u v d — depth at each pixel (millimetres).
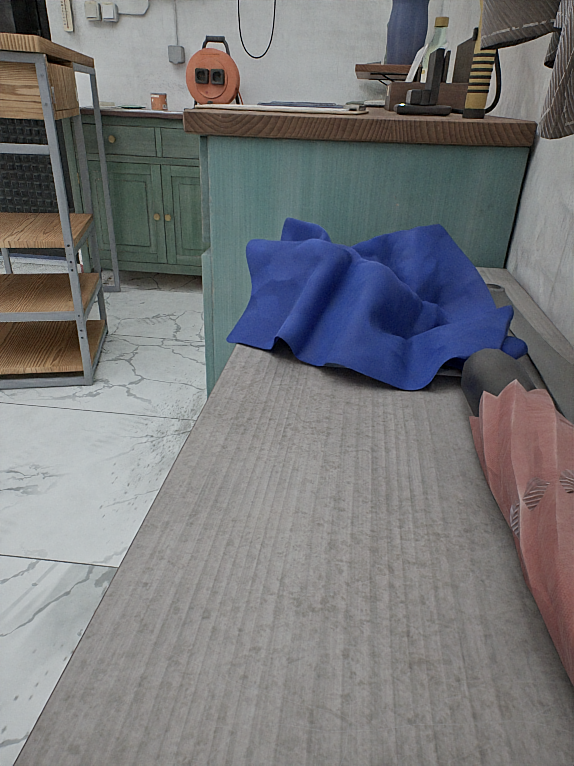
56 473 1437
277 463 341
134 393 1831
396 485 326
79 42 2657
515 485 270
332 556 273
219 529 288
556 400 408
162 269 2720
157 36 2605
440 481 331
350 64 2555
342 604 248
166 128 2432
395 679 217
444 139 727
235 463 340
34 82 1482
